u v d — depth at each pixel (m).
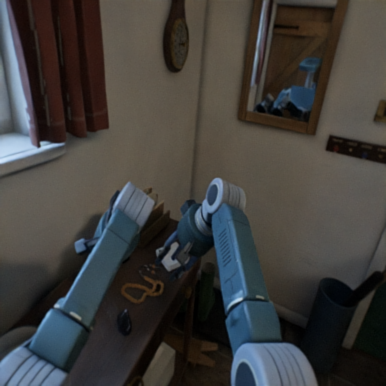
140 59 0.973
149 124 1.128
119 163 0.982
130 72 0.933
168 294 0.781
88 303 0.405
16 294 0.678
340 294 1.509
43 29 0.509
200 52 1.491
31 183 0.653
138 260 0.891
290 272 1.703
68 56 0.580
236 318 0.403
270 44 1.355
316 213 1.524
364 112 1.286
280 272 1.733
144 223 0.514
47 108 0.570
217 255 0.503
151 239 0.991
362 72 1.244
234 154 1.627
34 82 0.561
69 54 0.580
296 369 0.329
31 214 0.671
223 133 1.617
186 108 1.466
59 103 0.575
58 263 0.794
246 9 1.368
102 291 0.422
